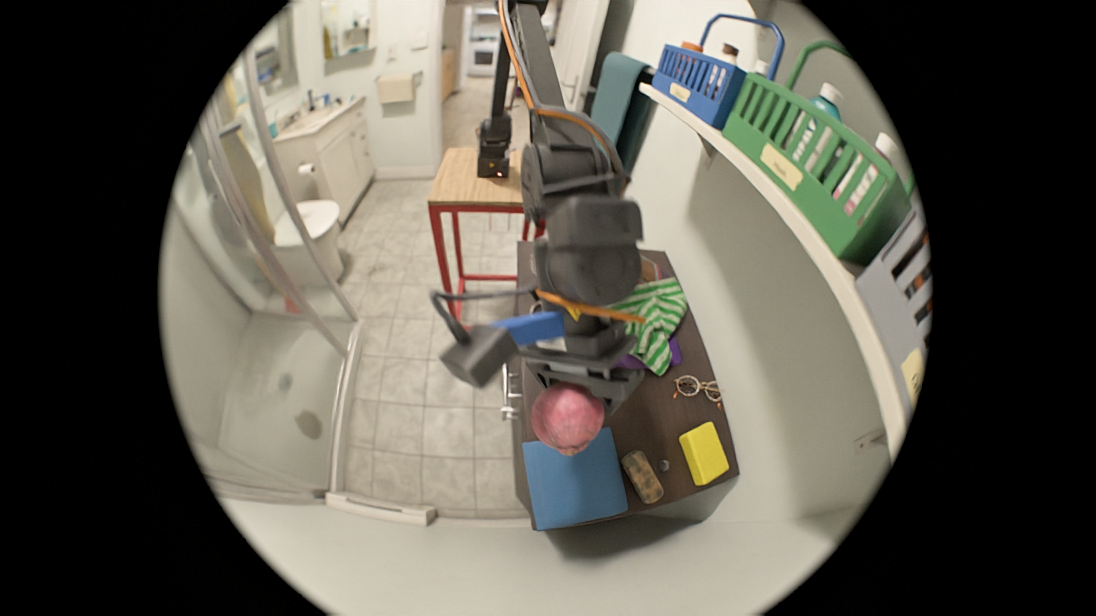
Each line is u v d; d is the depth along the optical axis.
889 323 0.099
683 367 0.529
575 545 0.503
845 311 0.141
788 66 0.252
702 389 0.502
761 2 0.206
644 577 0.256
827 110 0.177
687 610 0.132
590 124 0.210
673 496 0.367
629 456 0.380
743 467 0.400
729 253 0.515
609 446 0.397
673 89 0.388
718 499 0.439
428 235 1.753
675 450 0.420
